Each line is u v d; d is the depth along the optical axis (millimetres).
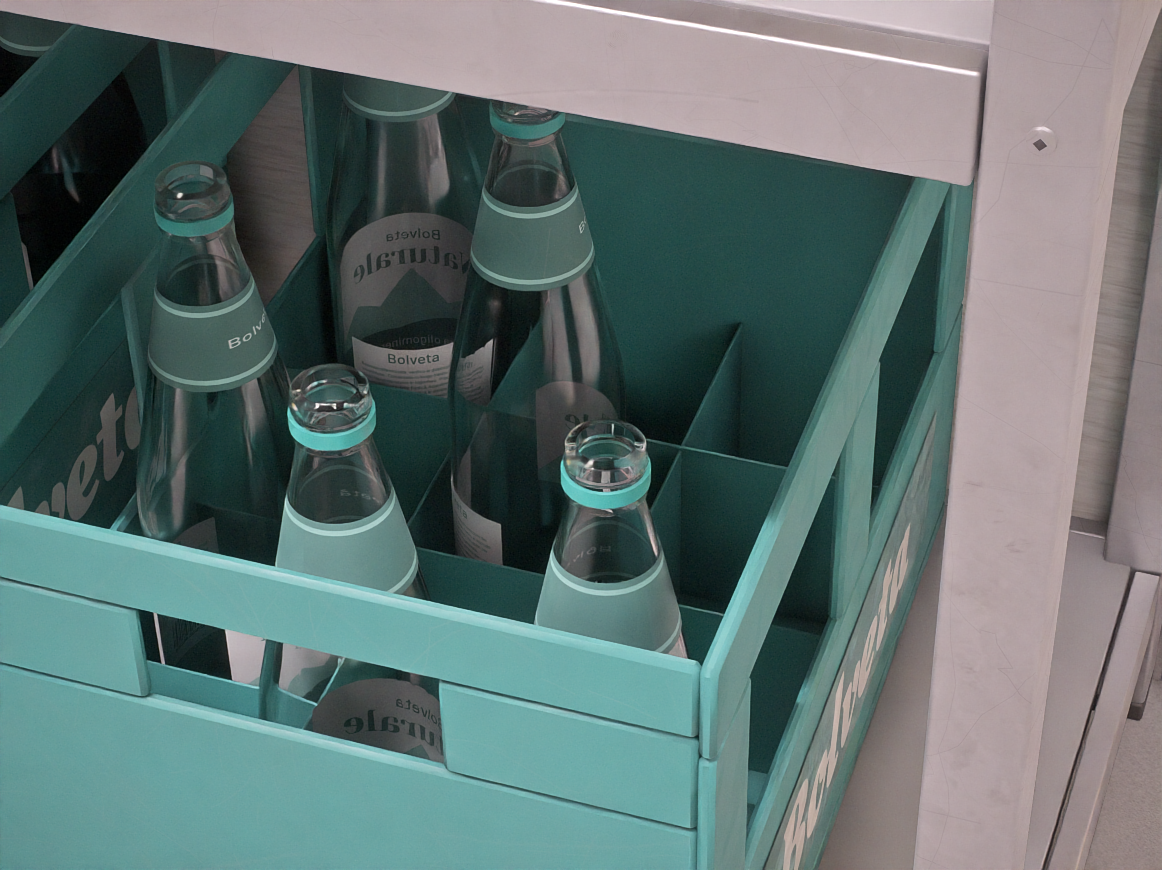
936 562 1275
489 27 680
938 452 1235
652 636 899
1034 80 637
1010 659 754
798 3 664
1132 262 1211
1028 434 703
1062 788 1163
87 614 920
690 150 1209
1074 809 1155
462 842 930
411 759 915
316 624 884
